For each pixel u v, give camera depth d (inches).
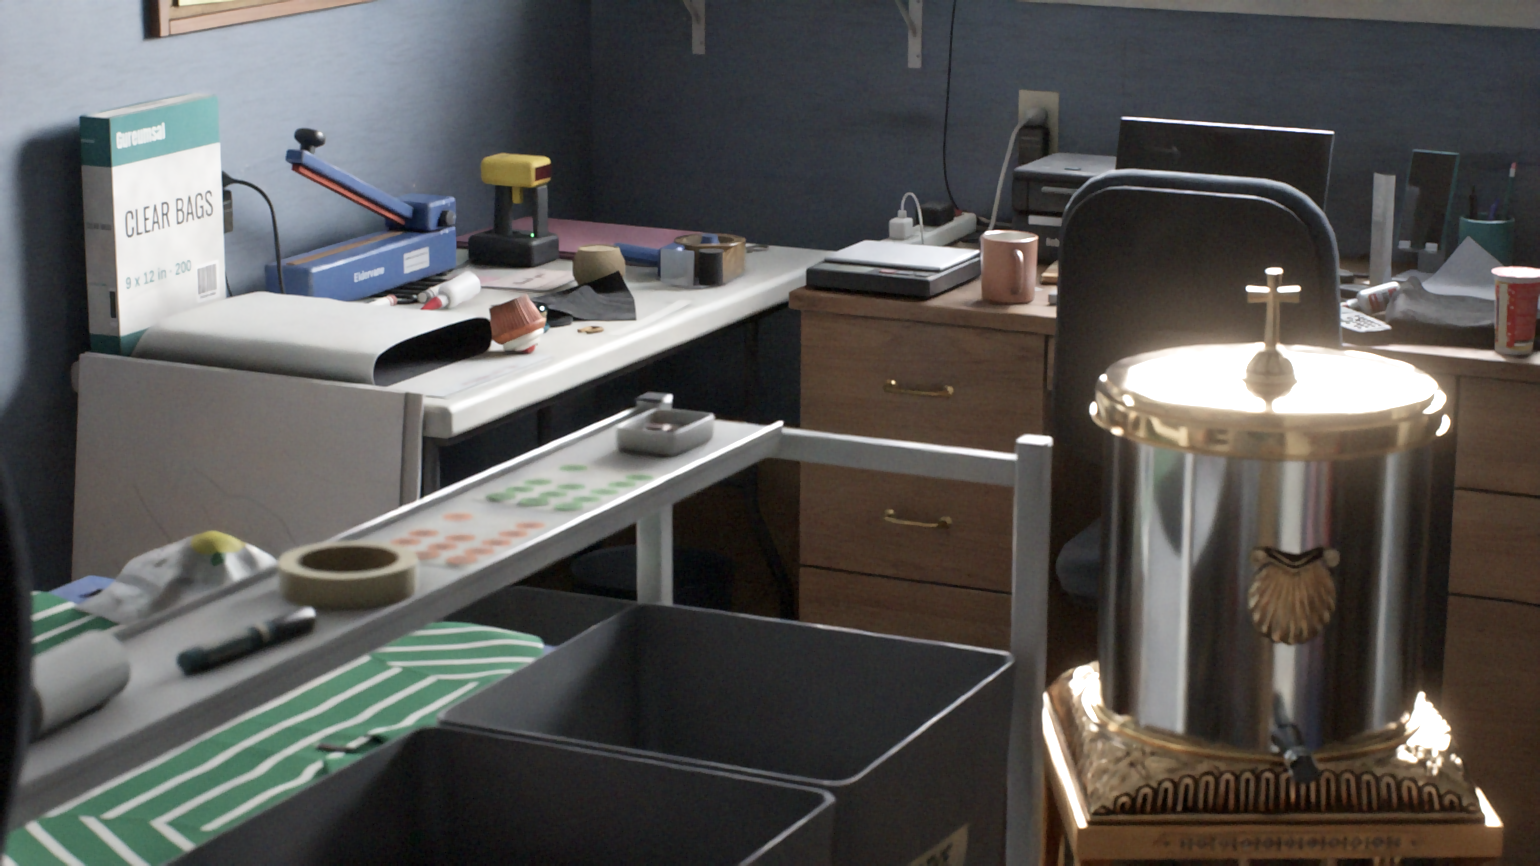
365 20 194.95
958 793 108.65
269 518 165.44
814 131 214.59
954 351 184.94
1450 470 200.60
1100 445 171.75
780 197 216.79
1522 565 173.04
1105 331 169.45
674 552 200.77
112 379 168.96
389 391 161.62
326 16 191.14
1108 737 118.63
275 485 165.10
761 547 203.93
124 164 169.39
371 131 196.93
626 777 102.01
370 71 196.08
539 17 213.73
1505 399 171.43
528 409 171.33
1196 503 114.90
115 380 168.88
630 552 200.66
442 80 203.66
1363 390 116.98
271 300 175.47
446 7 203.11
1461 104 195.20
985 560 187.04
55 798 79.20
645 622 118.41
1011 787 114.11
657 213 221.20
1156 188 166.15
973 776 109.74
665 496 107.22
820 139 214.53
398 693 115.50
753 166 217.16
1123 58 203.98
